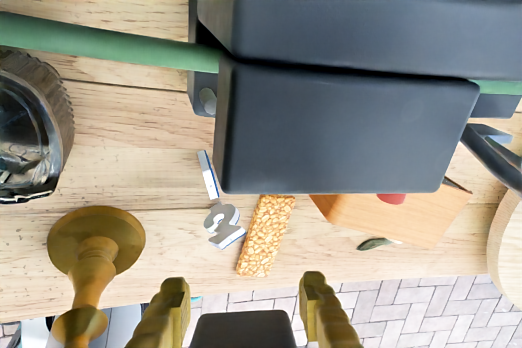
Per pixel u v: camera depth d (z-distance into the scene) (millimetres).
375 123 198
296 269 517
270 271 505
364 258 544
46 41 248
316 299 232
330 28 174
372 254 544
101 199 394
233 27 165
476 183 533
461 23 191
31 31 244
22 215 381
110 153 374
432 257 581
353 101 188
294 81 175
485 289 2054
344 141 198
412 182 224
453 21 189
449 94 202
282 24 167
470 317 2135
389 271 571
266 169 192
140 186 398
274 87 173
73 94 342
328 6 169
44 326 906
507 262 546
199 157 362
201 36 289
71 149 363
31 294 422
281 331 119
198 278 476
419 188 228
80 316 310
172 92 363
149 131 374
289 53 173
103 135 365
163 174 399
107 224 392
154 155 387
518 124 502
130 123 366
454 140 218
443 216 422
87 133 360
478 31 196
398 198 242
